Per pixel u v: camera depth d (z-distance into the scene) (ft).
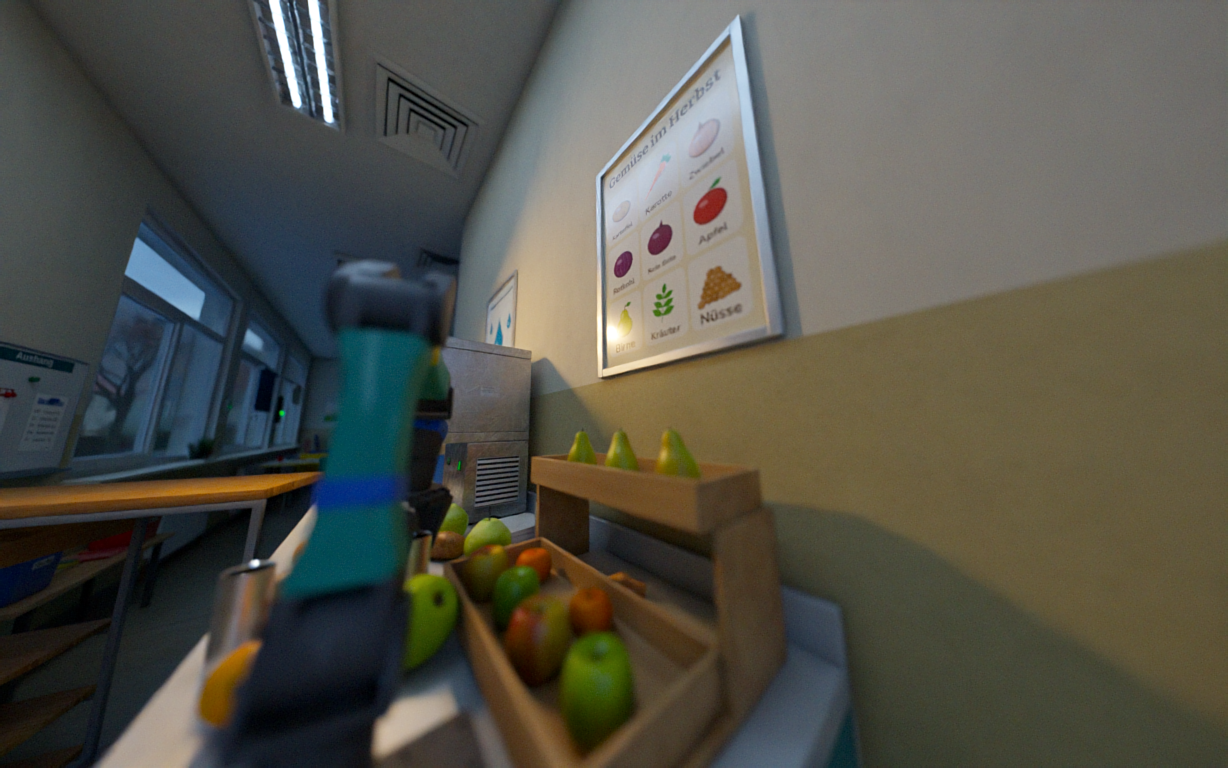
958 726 0.870
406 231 9.090
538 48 4.753
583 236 3.000
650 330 2.088
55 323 4.947
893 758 0.967
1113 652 0.698
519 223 4.659
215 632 1.073
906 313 1.063
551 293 3.461
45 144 4.461
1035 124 0.872
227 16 4.275
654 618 1.107
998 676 0.826
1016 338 0.865
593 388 2.585
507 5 4.253
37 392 4.755
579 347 2.841
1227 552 0.611
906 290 1.069
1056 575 0.772
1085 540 0.745
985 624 0.854
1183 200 0.686
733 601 0.917
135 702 4.017
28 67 4.118
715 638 1.219
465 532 2.560
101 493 3.019
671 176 2.077
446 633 1.117
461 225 8.872
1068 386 0.789
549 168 3.909
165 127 5.818
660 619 1.085
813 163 1.360
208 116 5.643
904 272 1.078
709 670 0.854
